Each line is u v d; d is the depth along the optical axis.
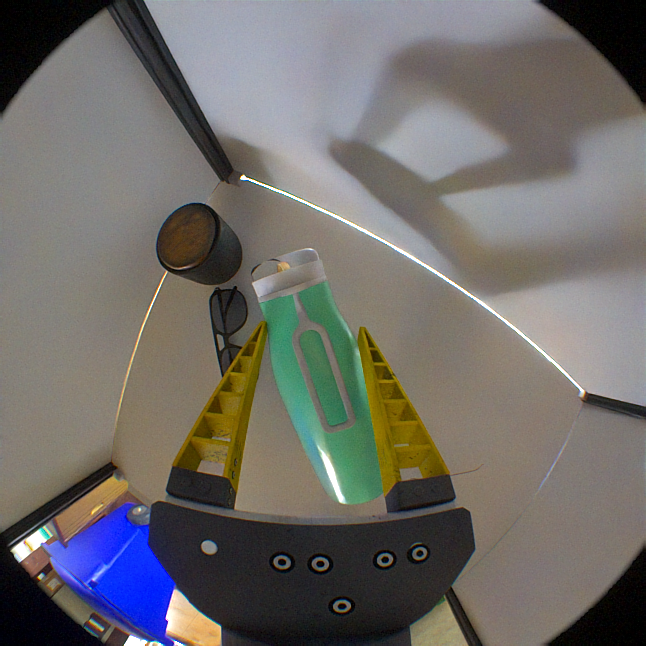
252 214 0.354
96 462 0.291
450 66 0.070
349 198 0.287
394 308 0.357
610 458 0.205
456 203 0.192
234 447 0.101
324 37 0.079
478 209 0.181
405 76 0.094
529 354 0.361
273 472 0.352
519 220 0.157
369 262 0.356
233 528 0.066
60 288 0.158
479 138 0.112
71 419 0.217
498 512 0.359
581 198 0.089
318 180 0.277
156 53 0.080
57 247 0.134
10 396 0.094
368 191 0.252
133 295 0.295
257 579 0.051
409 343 0.357
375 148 0.179
